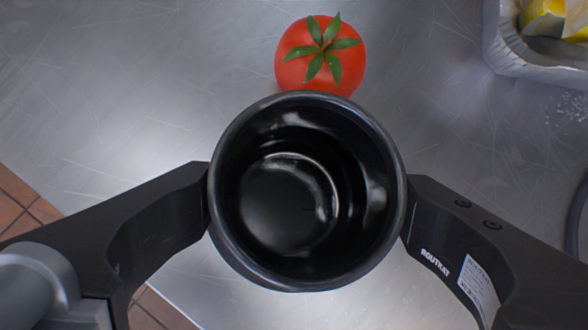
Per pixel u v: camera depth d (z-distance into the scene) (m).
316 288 0.119
